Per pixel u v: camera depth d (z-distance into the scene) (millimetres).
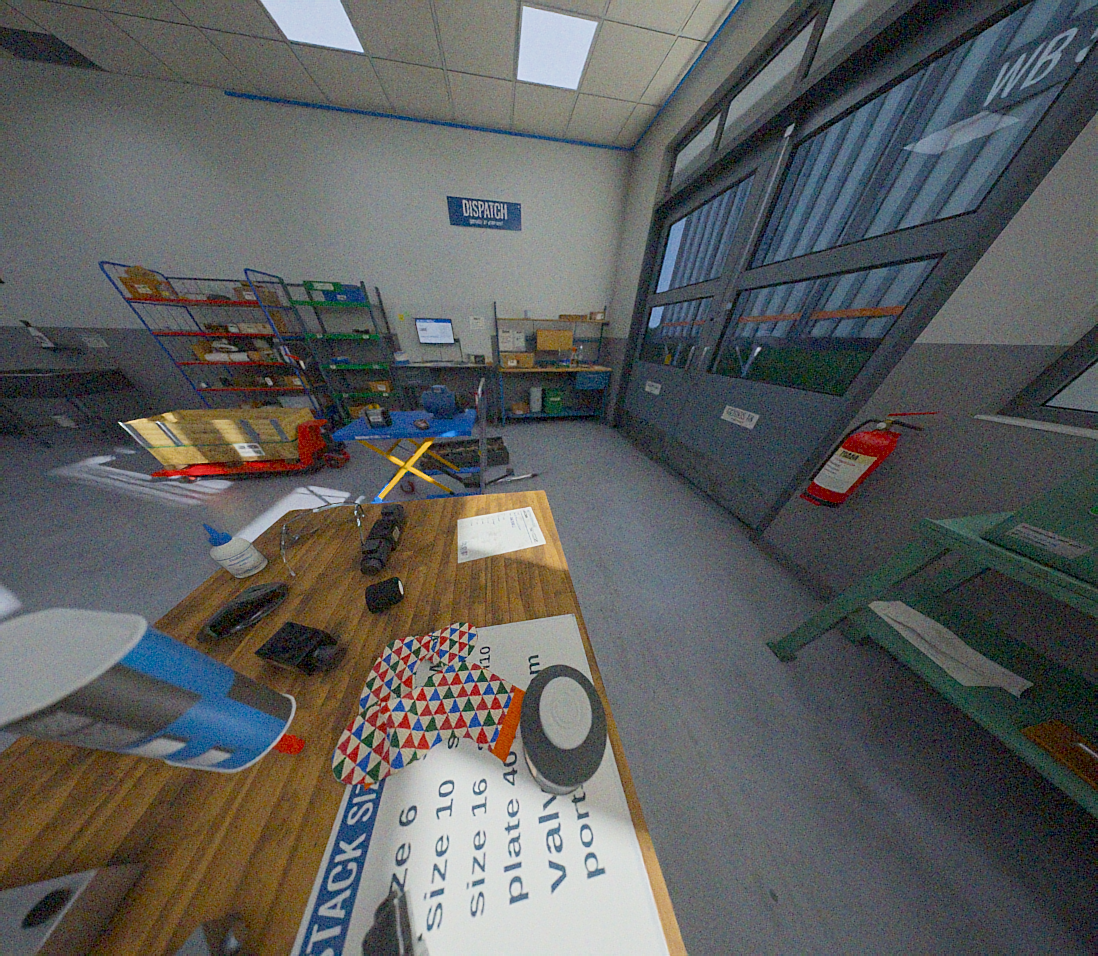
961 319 887
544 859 220
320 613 412
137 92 2094
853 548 1212
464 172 2630
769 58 1493
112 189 2344
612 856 222
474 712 302
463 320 3348
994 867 666
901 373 1028
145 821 235
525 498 713
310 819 238
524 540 566
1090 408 751
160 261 2645
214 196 2461
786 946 575
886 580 769
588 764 206
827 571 1319
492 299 3292
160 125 2196
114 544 1610
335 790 253
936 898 628
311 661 335
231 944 177
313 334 2866
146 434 1997
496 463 2655
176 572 1432
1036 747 584
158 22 1688
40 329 2789
